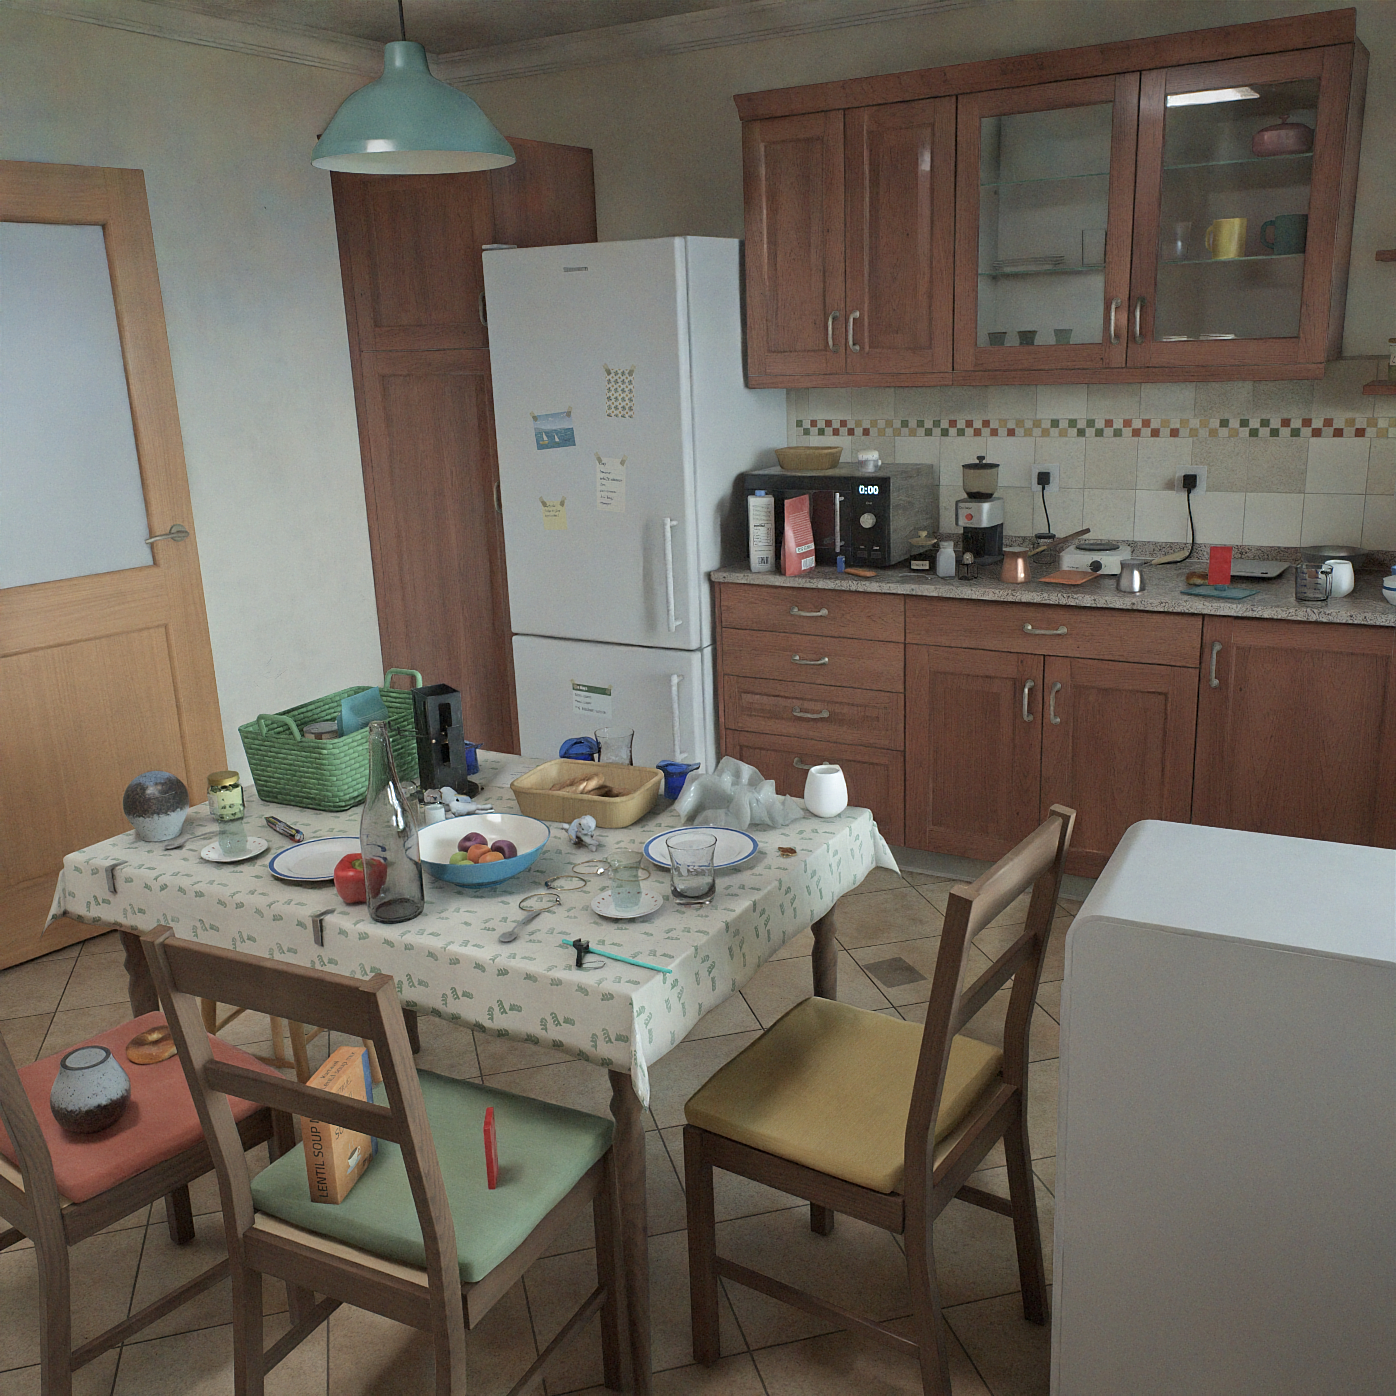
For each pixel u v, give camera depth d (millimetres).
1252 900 1777
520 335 4198
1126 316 3627
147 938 1744
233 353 4270
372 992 1577
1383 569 3747
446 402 4525
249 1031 3358
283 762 2622
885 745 4018
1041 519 4200
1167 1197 1808
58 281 3597
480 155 2300
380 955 2091
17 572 3621
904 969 3536
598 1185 2064
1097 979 1775
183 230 4073
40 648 3678
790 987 3464
